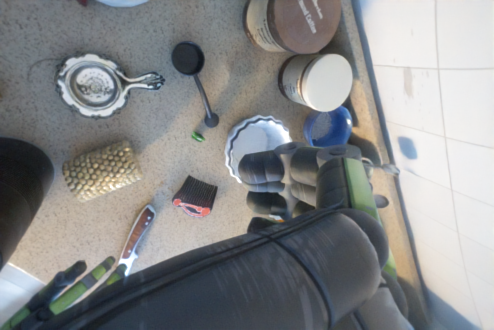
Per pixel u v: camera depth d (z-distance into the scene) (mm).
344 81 444
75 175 382
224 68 462
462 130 390
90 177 386
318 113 496
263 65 485
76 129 414
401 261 740
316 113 501
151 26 404
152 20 402
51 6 360
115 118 428
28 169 344
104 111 403
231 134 449
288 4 349
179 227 534
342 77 440
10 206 281
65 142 414
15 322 346
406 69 408
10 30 356
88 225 469
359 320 55
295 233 53
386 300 61
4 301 1378
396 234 673
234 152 493
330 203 67
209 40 439
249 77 483
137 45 406
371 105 488
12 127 387
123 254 495
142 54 412
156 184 488
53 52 374
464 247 538
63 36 372
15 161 337
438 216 545
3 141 369
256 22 402
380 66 447
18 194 300
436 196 515
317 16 368
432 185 506
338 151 92
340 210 63
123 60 406
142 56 413
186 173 501
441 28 337
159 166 478
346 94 454
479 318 661
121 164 395
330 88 439
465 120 378
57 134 407
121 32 393
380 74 457
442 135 422
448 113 392
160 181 488
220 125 494
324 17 373
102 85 406
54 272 475
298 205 133
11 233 269
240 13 443
